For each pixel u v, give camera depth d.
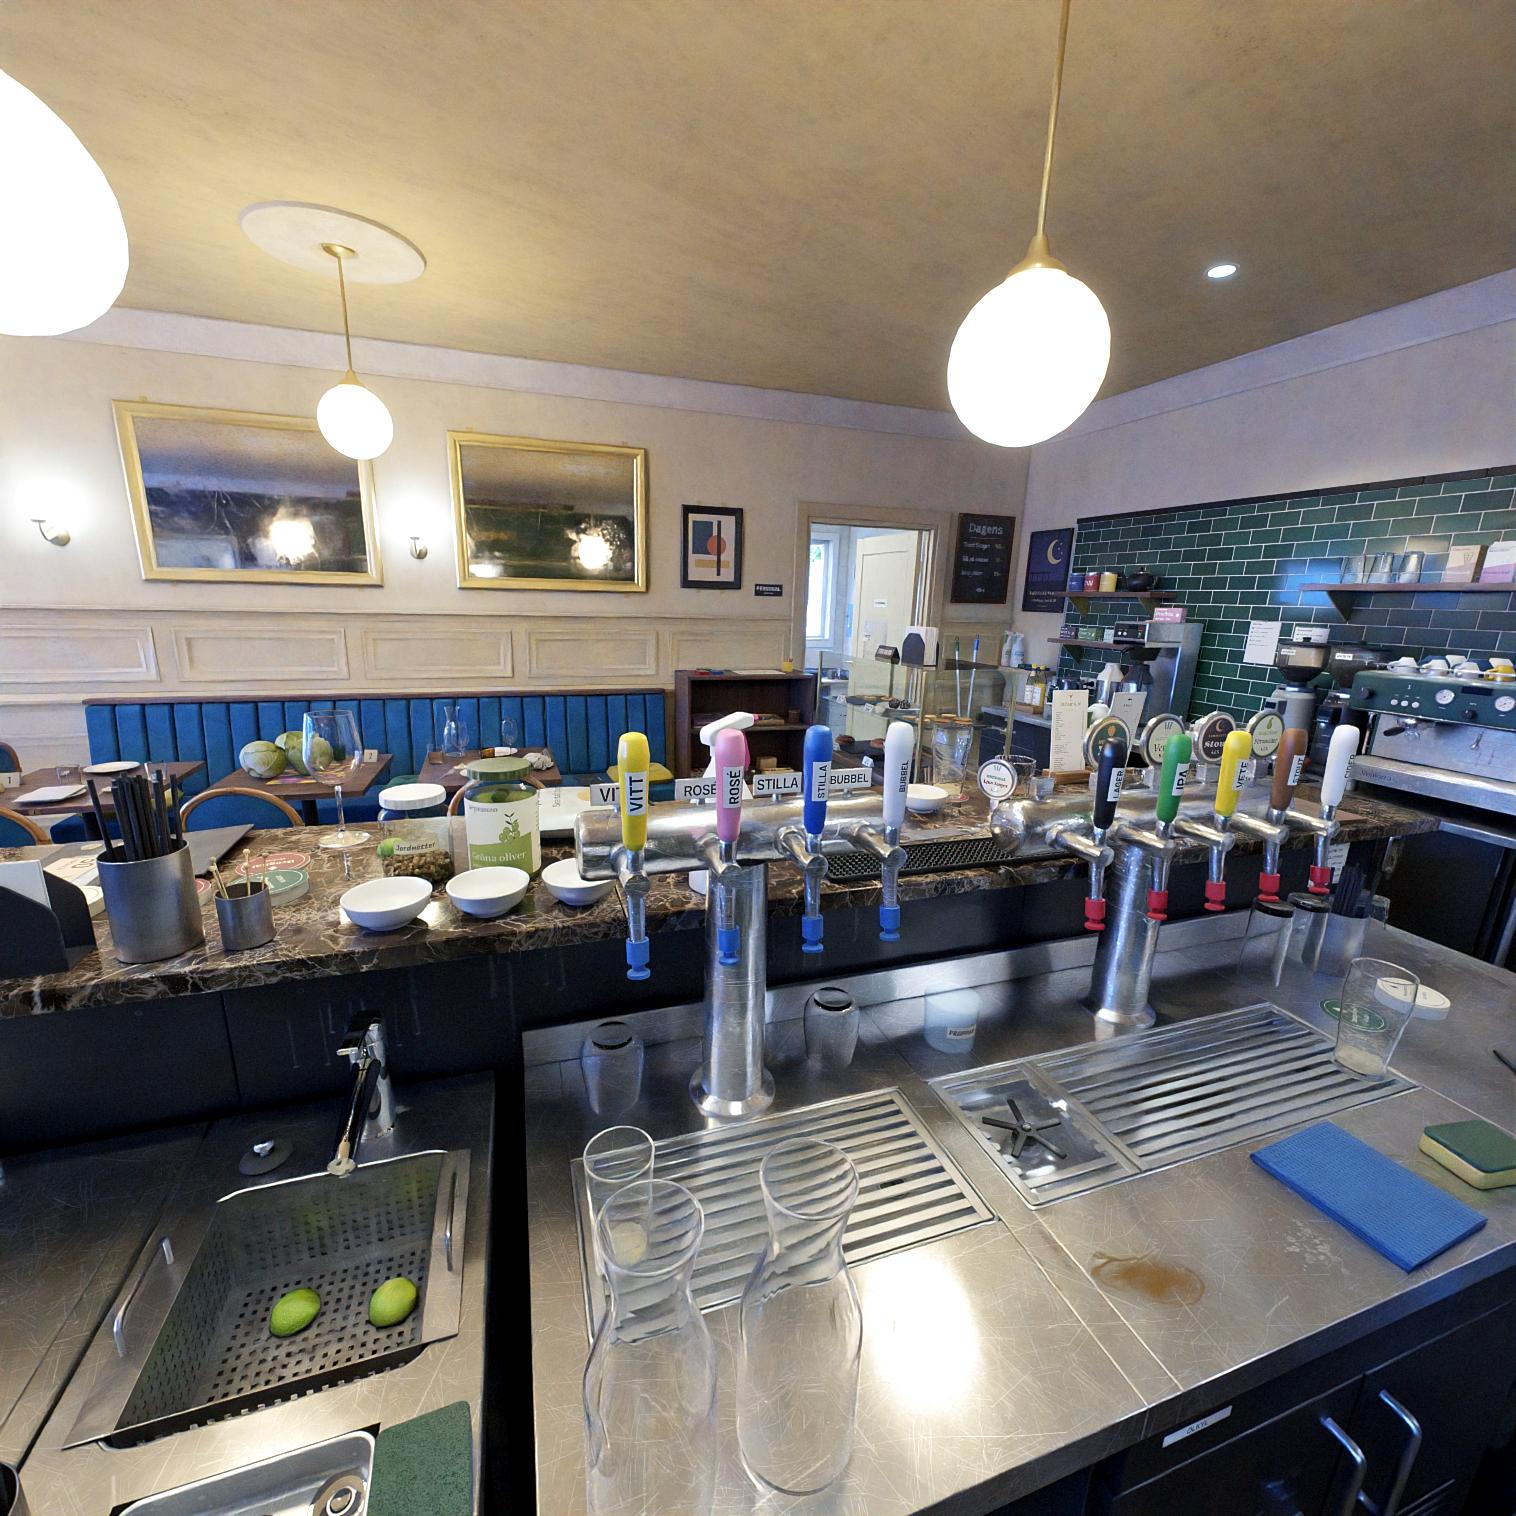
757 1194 0.783
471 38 1.553
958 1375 0.605
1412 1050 1.070
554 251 2.521
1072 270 2.562
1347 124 1.754
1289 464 3.302
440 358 3.595
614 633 4.281
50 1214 0.731
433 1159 0.820
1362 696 2.575
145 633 3.535
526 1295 1.098
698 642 4.474
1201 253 2.414
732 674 4.276
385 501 3.738
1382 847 2.500
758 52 1.572
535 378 3.778
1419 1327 0.788
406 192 2.168
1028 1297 0.674
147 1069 0.842
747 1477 0.531
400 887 0.909
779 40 1.536
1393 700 2.505
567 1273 0.686
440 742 3.991
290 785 2.937
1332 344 3.046
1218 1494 0.726
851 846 0.873
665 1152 0.841
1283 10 1.425
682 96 1.717
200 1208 0.743
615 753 4.319
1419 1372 0.819
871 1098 0.938
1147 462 4.029
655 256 2.539
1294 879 1.468
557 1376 0.596
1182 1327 0.650
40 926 0.723
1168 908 1.363
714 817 0.816
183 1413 0.561
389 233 2.398
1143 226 2.252
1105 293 2.744
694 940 1.041
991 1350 0.626
